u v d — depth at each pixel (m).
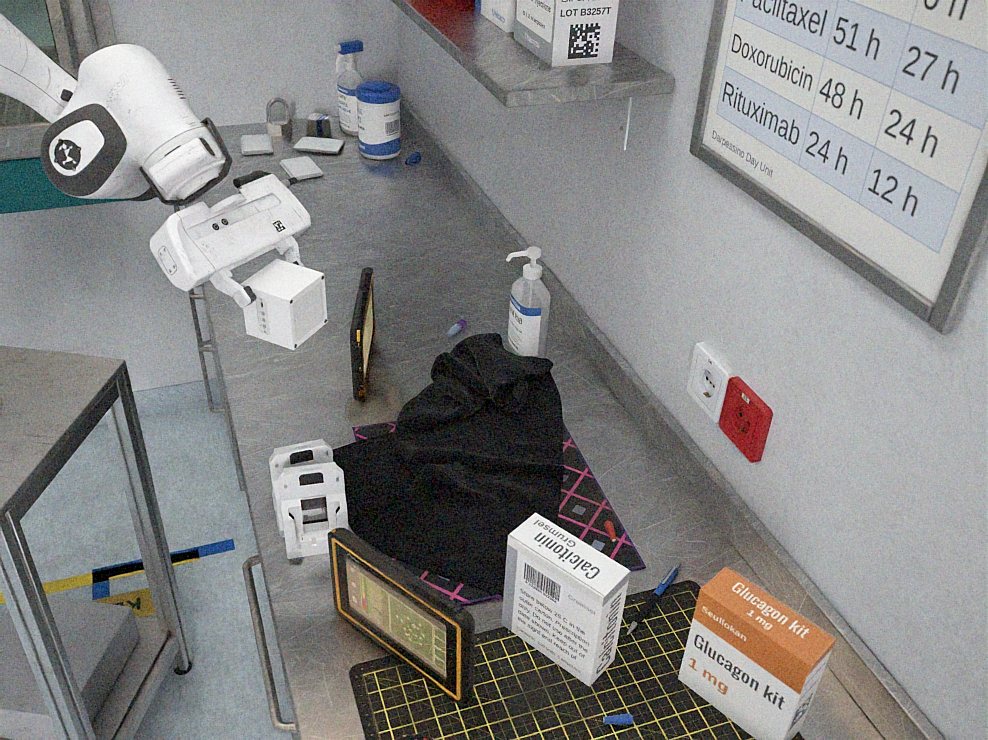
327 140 2.329
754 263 1.108
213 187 1.062
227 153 1.029
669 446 1.346
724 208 1.148
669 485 1.319
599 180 1.464
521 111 1.724
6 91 1.105
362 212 2.021
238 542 2.413
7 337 2.544
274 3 2.304
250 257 1.068
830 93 0.927
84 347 2.639
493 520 1.236
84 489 2.557
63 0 1.887
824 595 1.087
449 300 1.723
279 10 2.317
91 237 2.471
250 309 1.048
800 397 1.067
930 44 0.800
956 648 0.899
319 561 1.175
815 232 0.975
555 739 0.976
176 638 1.988
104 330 2.631
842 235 0.945
